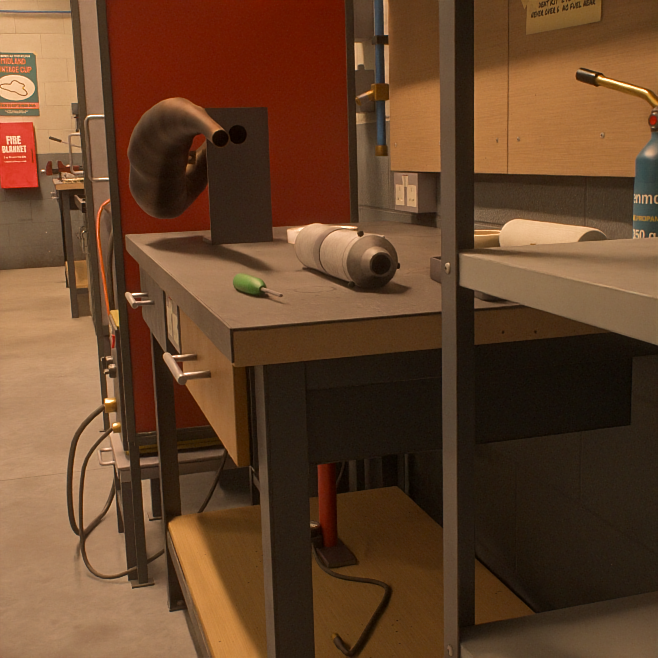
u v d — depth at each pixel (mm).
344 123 2276
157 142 1627
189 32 2136
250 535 2074
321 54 2232
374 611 1715
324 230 1284
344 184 2302
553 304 725
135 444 2247
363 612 1713
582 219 1505
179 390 2268
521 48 1578
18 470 3238
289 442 990
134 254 1901
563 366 1142
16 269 9295
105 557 2510
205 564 1934
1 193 9168
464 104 896
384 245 1137
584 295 681
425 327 981
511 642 957
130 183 1812
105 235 3557
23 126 9005
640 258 802
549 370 1137
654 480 1376
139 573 2329
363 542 2019
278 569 1011
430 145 1981
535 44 1533
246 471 3159
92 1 3405
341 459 1077
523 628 985
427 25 1945
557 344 1070
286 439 989
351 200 2308
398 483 2358
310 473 2527
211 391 1184
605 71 1351
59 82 9153
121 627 2132
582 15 1392
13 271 9132
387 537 2042
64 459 3343
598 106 1375
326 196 2294
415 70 2026
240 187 1787
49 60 9093
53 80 9134
